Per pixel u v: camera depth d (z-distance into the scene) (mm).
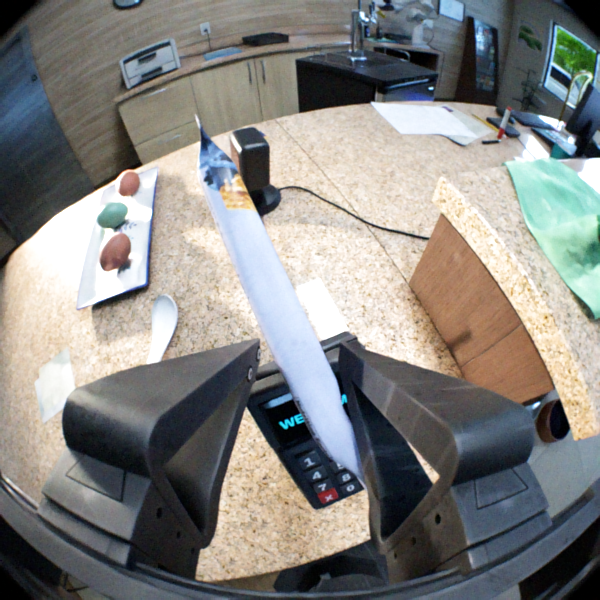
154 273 451
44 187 1689
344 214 487
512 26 1321
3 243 1666
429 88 1139
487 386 297
